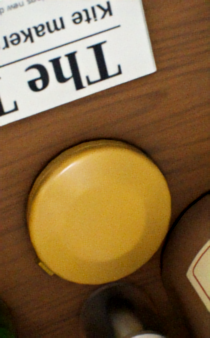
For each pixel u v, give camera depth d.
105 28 0.410
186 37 0.425
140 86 0.429
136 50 0.418
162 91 0.433
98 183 0.423
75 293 0.466
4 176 0.429
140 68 0.422
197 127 0.446
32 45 0.404
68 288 0.464
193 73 0.433
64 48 0.408
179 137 0.445
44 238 0.430
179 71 0.431
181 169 0.453
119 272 0.449
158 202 0.438
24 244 0.447
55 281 0.460
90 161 0.420
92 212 0.428
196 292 0.425
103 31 0.410
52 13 0.400
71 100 0.419
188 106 0.440
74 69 0.414
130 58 0.419
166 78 0.431
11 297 0.457
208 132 0.449
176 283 0.447
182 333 0.494
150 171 0.431
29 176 0.433
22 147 0.426
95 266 0.441
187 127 0.444
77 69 0.414
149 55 0.421
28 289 0.458
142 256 0.448
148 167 0.430
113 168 0.424
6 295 0.456
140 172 0.429
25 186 0.434
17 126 0.421
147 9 0.414
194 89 0.437
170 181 0.454
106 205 0.428
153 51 0.424
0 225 0.439
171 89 0.434
